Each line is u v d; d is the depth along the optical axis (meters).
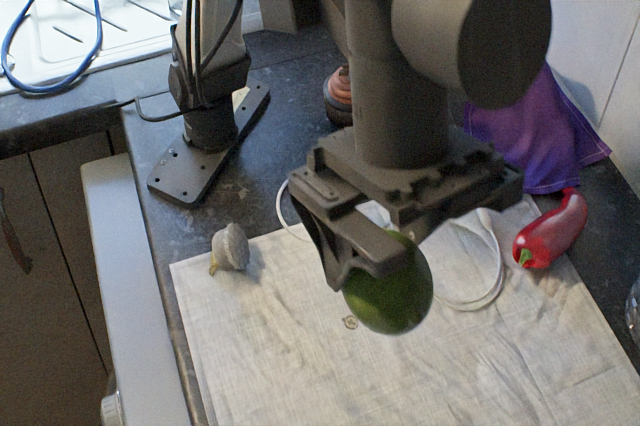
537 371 0.719
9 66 0.960
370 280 0.466
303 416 0.685
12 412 1.327
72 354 1.277
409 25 0.328
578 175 0.861
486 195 0.406
